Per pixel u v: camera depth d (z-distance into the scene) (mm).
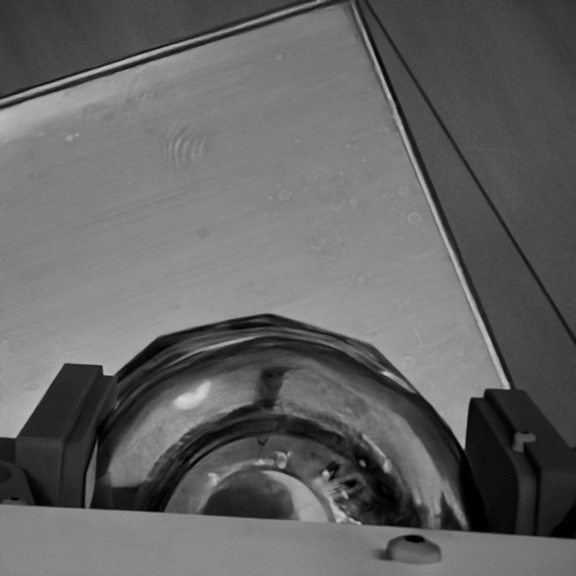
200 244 366
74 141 373
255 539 104
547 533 148
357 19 384
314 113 376
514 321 1186
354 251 367
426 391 358
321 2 385
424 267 366
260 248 367
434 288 365
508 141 1226
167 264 365
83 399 165
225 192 370
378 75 380
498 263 1198
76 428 157
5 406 354
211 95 377
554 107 1235
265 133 374
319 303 363
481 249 1201
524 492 149
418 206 371
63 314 361
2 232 366
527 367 1176
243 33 382
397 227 369
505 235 1204
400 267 366
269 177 371
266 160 373
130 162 371
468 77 1240
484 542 109
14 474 143
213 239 367
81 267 364
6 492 137
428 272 366
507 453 156
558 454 153
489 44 1248
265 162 372
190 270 365
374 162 373
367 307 363
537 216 1209
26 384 356
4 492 137
